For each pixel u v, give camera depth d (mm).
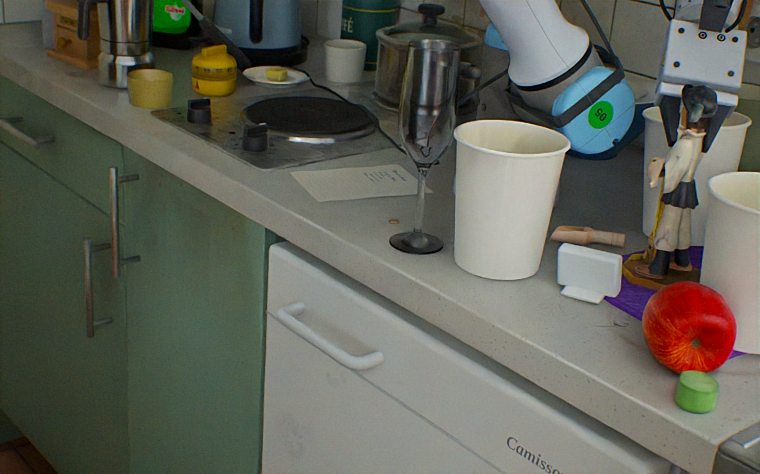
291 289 1224
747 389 884
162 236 1489
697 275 1067
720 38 1044
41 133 1754
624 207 1277
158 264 1516
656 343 878
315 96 1638
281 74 1693
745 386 889
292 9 1806
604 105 1080
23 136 1705
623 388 871
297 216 1182
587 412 900
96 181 1623
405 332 1076
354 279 1169
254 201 1245
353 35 1813
